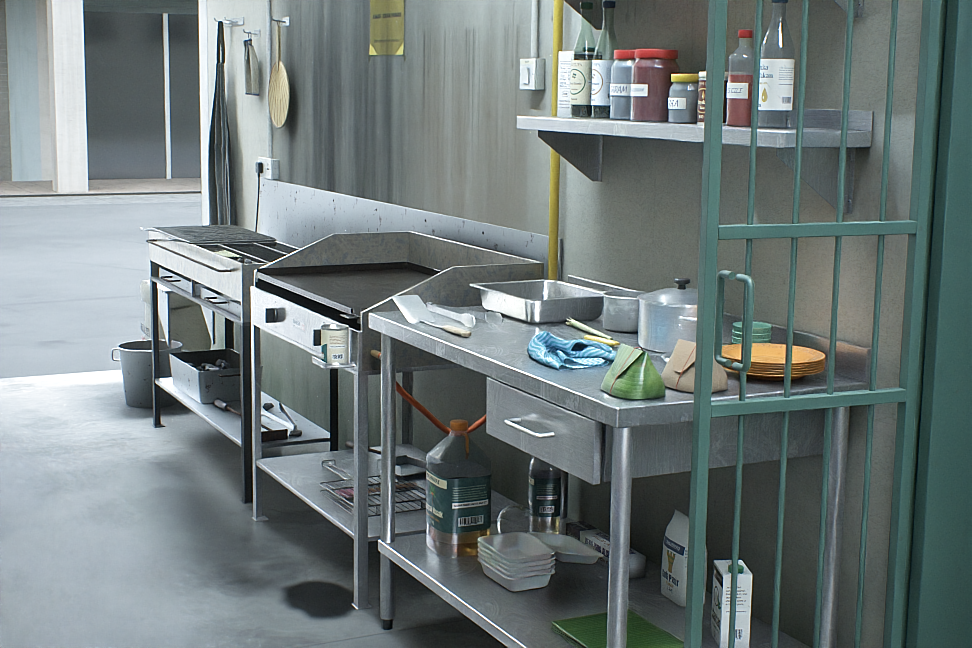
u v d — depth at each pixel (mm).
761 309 3264
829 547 2994
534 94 4139
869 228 2672
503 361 3098
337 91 5494
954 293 2768
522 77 4108
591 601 3379
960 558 2883
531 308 3565
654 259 3639
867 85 2913
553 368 3030
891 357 2899
